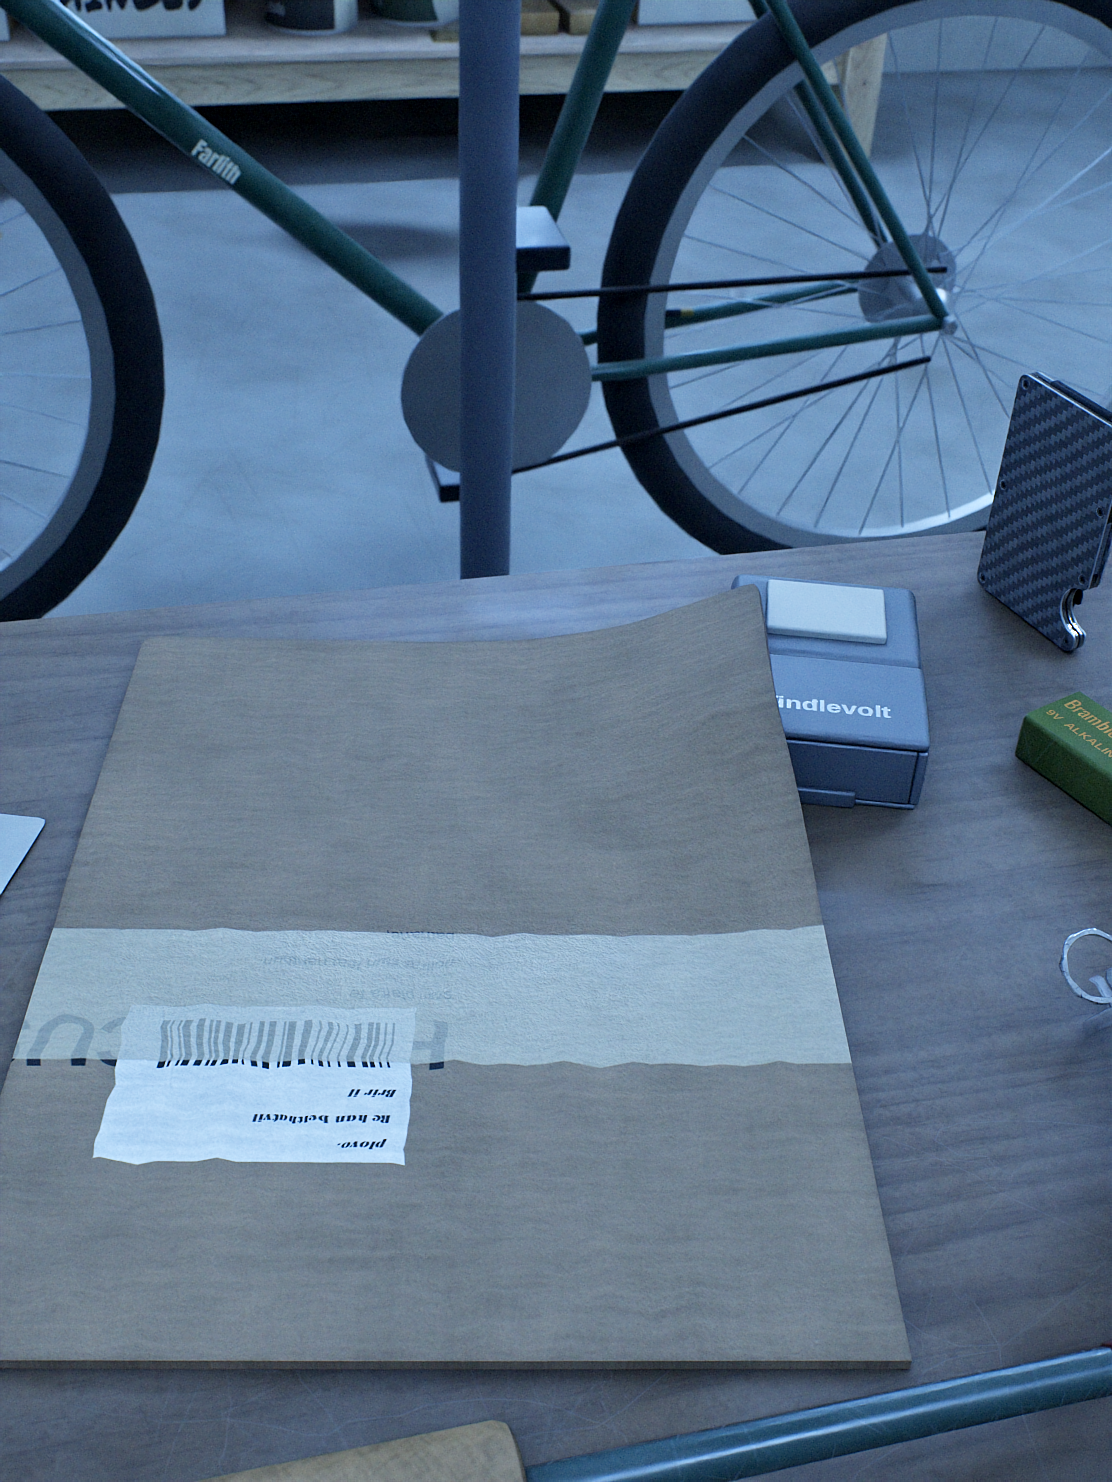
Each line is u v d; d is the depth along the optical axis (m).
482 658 0.576
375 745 0.535
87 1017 0.438
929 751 0.549
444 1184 0.400
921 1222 0.400
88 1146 0.405
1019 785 0.537
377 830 0.502
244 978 0.450
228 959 0.456
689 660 0.545
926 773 0.540
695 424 1.601
